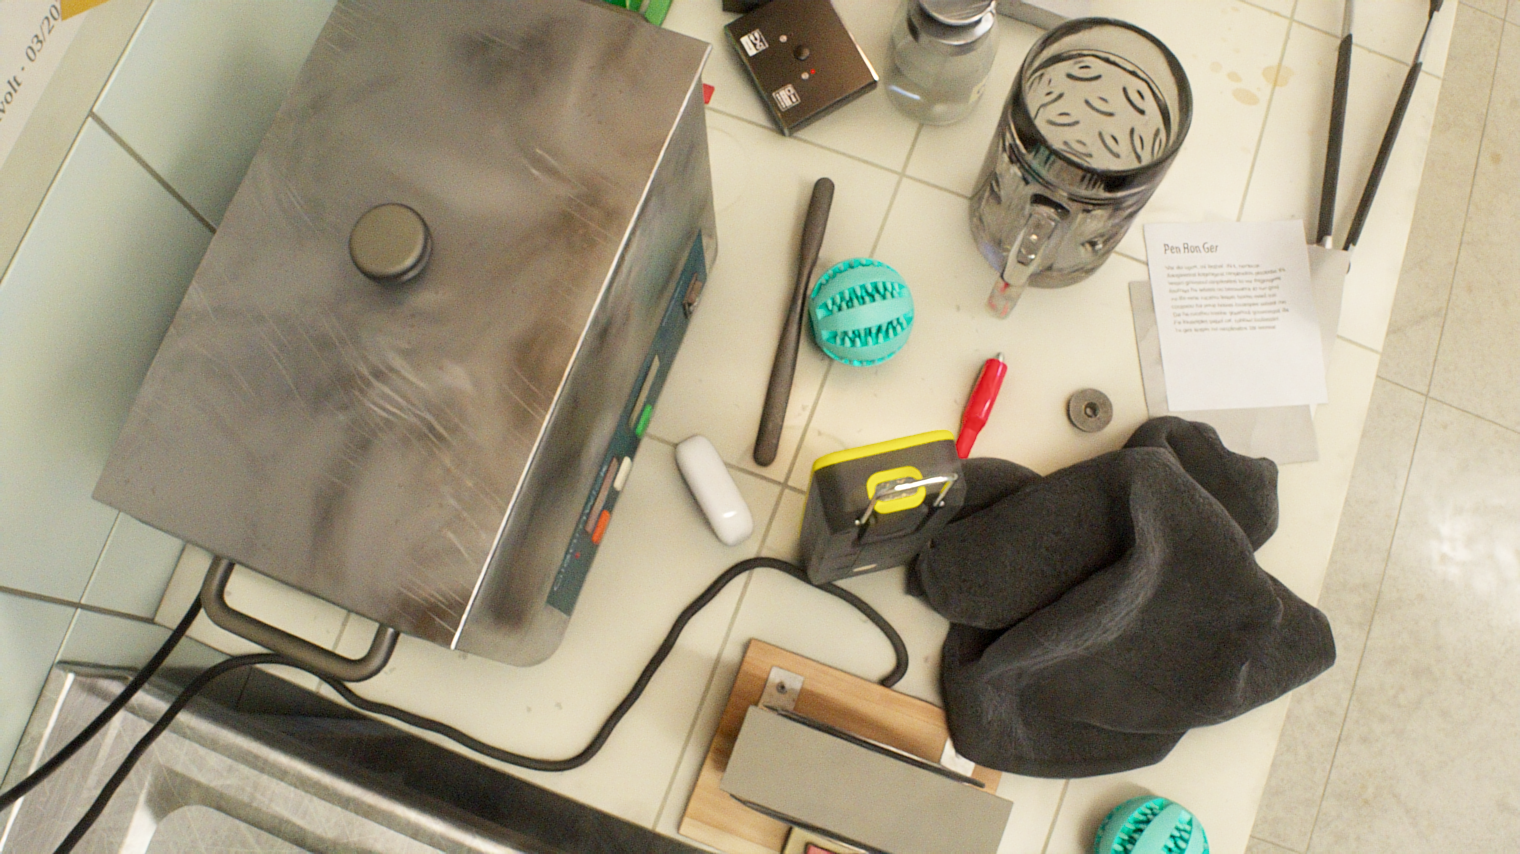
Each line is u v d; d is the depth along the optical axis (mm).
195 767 649
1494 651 1487
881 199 746
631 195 507
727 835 654
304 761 650
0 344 489
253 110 614
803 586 695
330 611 688
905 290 687
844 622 691
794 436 713
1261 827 1439
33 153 471
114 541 626
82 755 632
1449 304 1587
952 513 527
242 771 649
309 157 510
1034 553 660
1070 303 733
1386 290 738
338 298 496
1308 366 724
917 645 689
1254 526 690
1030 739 670
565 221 505
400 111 515
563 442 518
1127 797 672
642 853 1235
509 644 564
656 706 680
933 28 674
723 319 728
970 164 752
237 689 838
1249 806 671
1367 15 781
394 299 497
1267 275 735
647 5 773
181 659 743
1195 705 654
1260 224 745
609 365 550
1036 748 668
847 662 686
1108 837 627
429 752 1165
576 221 505
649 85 518
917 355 725
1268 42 774
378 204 506
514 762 667
